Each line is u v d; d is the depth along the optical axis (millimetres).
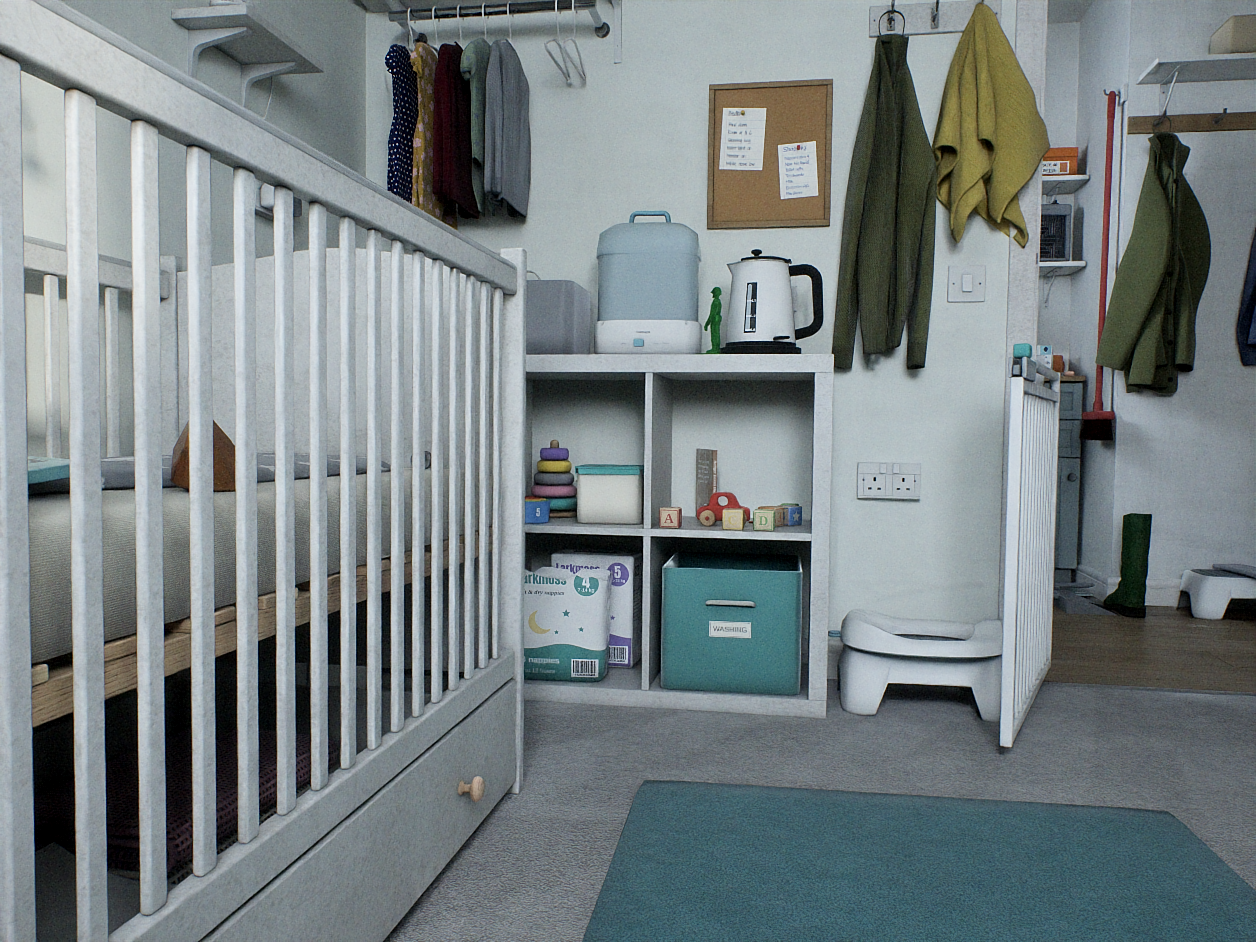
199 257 786
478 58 2325
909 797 1655
